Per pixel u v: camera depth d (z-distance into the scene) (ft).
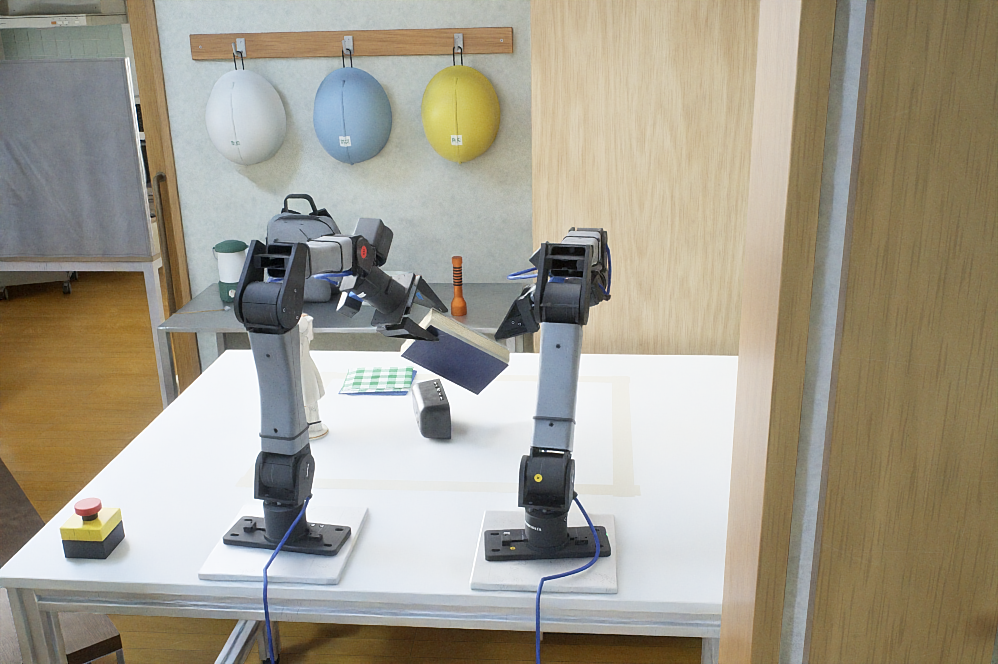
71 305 19.467
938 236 2.317
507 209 9.375
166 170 9.451
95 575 4.764
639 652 8.745
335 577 4.638
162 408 14.334
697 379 7.046
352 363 7.515
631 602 4.482
